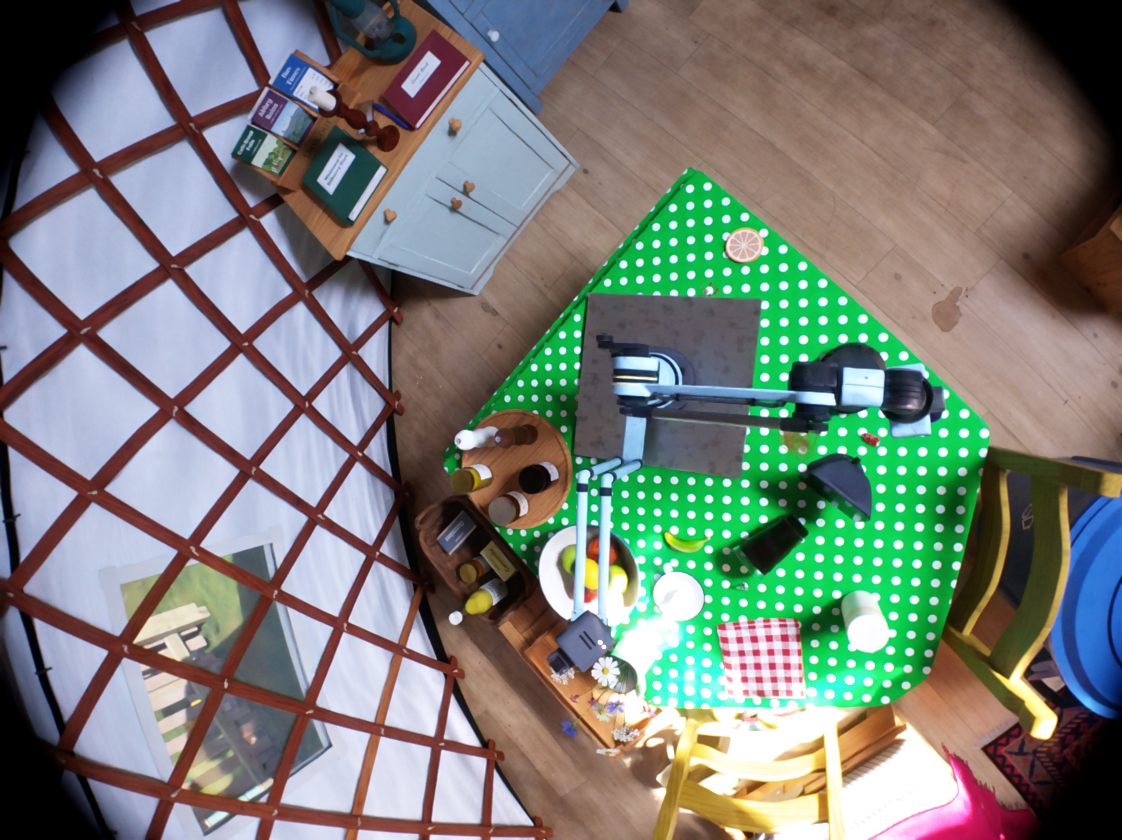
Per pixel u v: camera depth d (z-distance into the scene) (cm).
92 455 129.7
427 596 246.3
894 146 166.4
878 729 164.2
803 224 179.1
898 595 109.0
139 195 136.2
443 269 197.3
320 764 167.5
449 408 235.9
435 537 182.3
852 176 172.1
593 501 133.4
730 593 122.3
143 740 125.8
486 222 193.9
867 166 170.1
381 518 230.8
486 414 143.2
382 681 205.8
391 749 195.7
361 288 223.6
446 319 233.8
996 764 162.2
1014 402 158.3
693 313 120.4
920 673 107.8
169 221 145.7
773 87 179.1
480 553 172.0
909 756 143.8
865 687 112.2
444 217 177.1
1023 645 84.4
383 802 181.5
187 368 156.0
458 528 174.0
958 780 146.3
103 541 129.7
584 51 203.6
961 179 159.6
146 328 143.7
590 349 129.9
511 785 236.2
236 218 162.1
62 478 117.9
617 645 124.6
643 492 128.5
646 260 125.0
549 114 210.7
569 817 226.1
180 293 152.2
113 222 131.1
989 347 160.2
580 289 210.2
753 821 121.9
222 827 132.3
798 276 113.1
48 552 113.5
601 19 200.1
